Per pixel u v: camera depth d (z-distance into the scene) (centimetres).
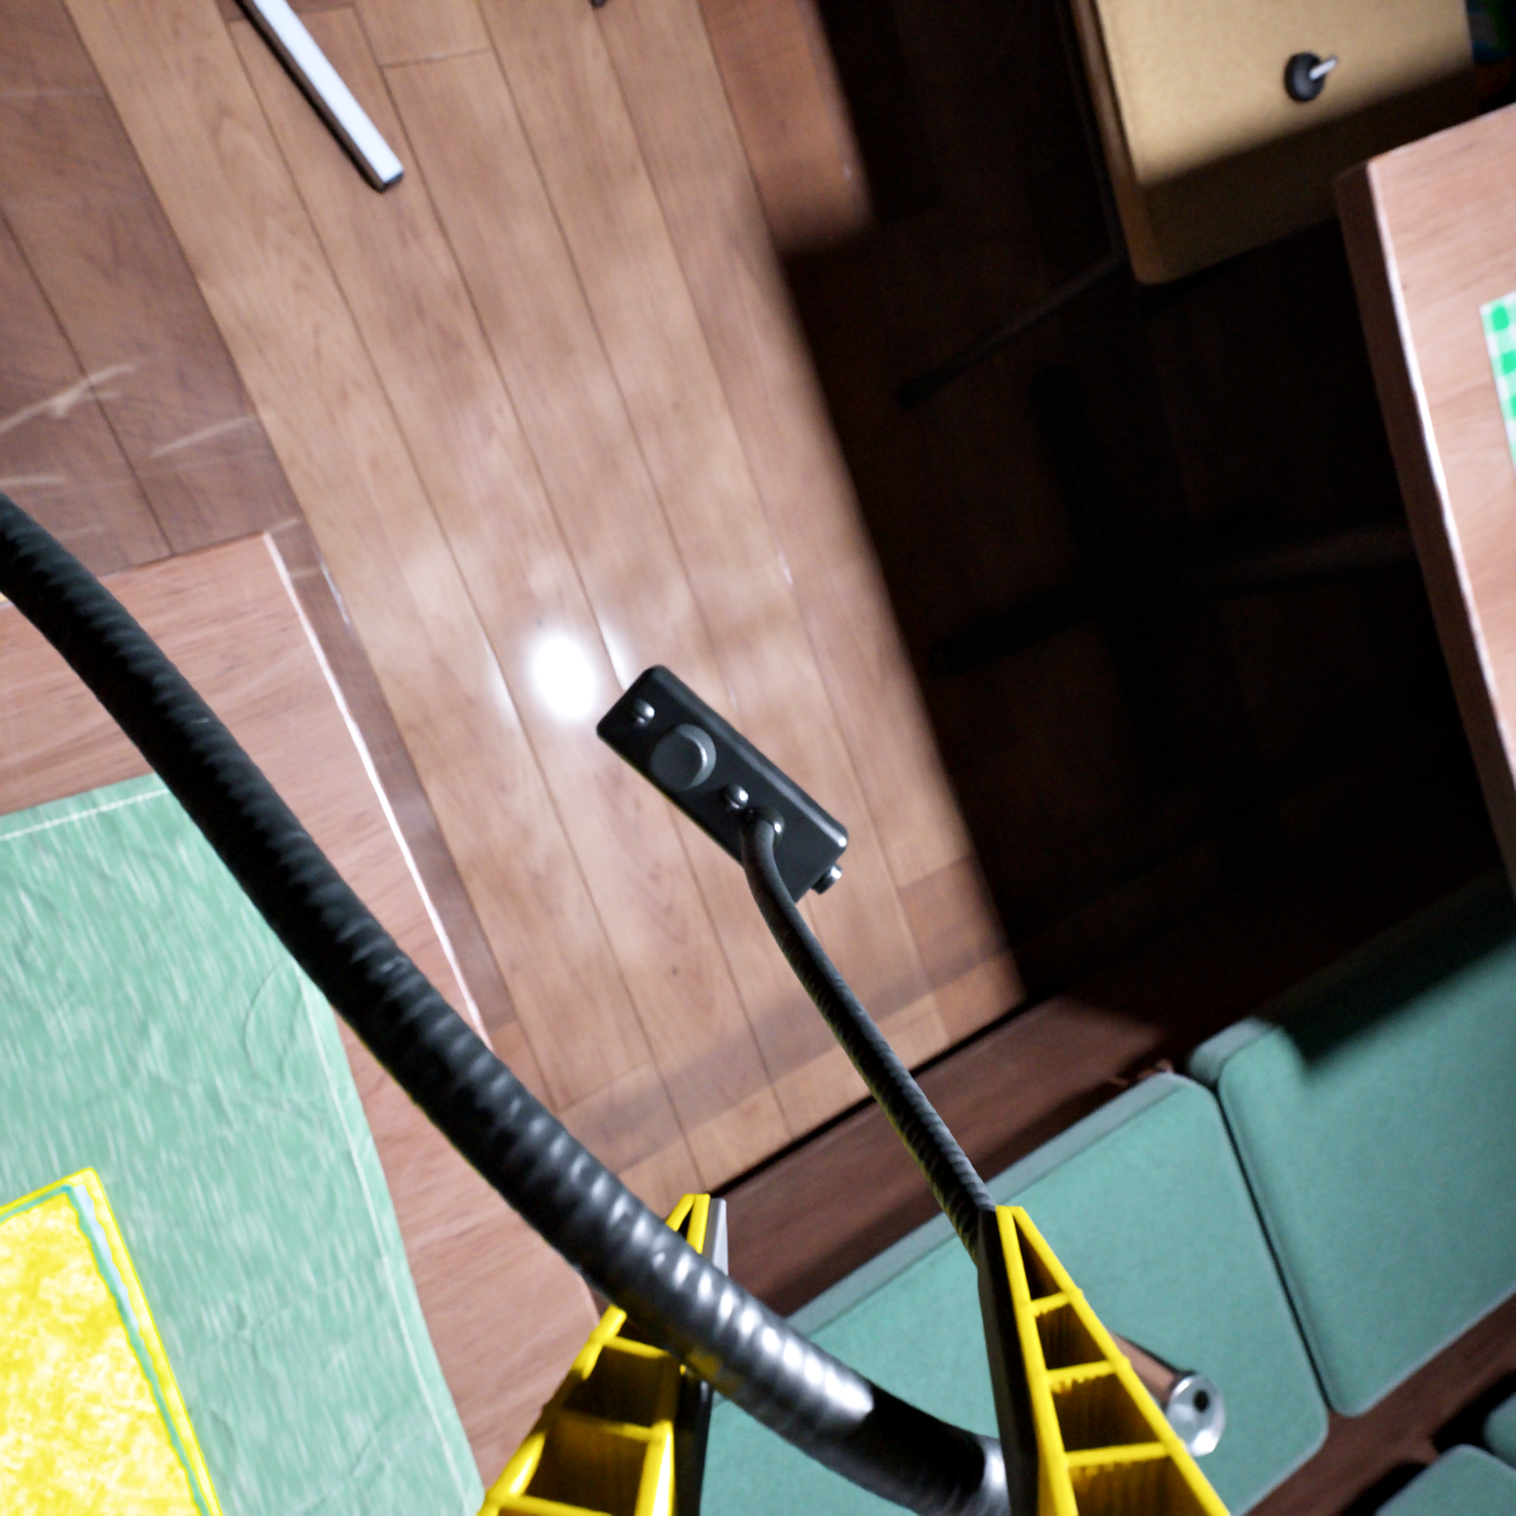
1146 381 176.9
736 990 153.3
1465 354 92.7
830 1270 124.2
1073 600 166.0
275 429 130.6
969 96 163.7
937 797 164.6
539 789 142.4
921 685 163.2
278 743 60.6
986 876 168.1
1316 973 137.5
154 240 126.3
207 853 59.3
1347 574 137.3
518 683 141.2
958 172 163.4
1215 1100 127.1
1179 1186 122.0
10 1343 56.7
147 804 58.3
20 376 122.0
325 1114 61.8
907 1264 112.6
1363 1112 131.5
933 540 163.4
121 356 125.2
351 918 13.1
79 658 14.9
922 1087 151.8
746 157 151.4
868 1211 131.2
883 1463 13.0
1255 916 165.9
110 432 124.8
